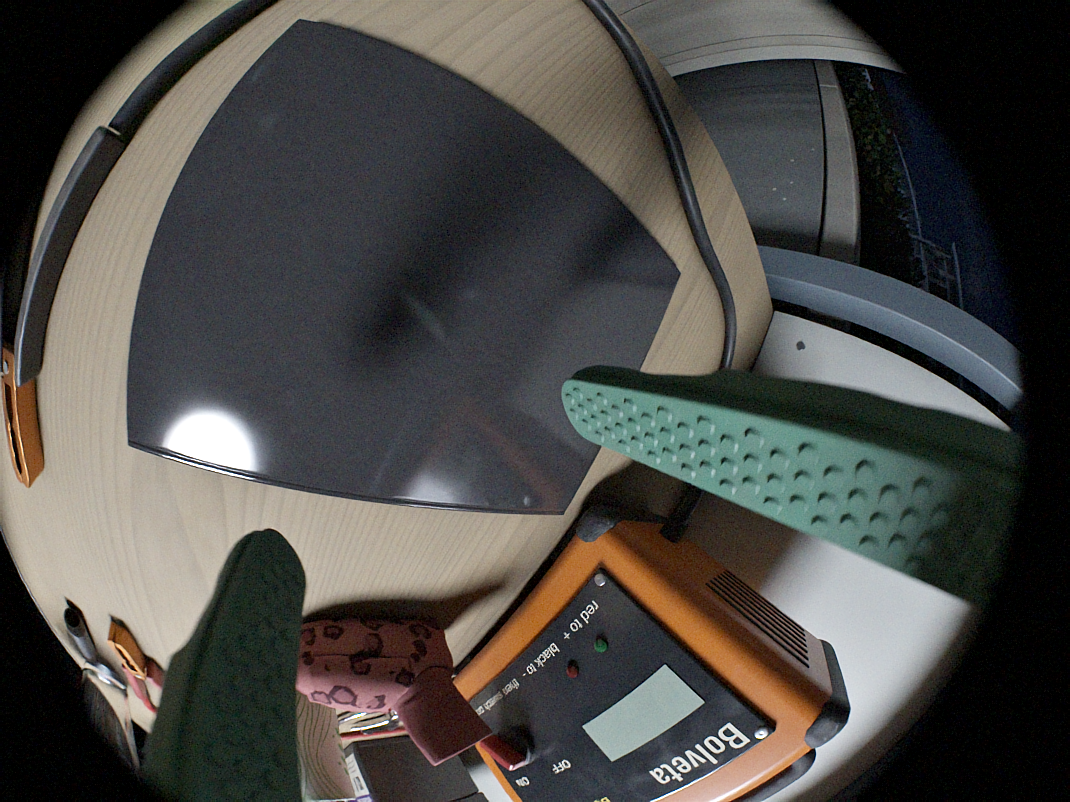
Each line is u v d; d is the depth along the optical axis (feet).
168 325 0.189
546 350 0.439
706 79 1.559
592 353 0.485
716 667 0.328
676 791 0.208
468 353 0.384
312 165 0.208
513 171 0.309
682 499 1.069
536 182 0.328
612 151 0.383
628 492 0.799
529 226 0.350
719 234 0.595
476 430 0.435
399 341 0.336
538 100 0.298
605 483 0.718
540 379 0.455
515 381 0.435
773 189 1.056
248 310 0.238
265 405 0.282
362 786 0.630
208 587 0.324
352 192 0.243
